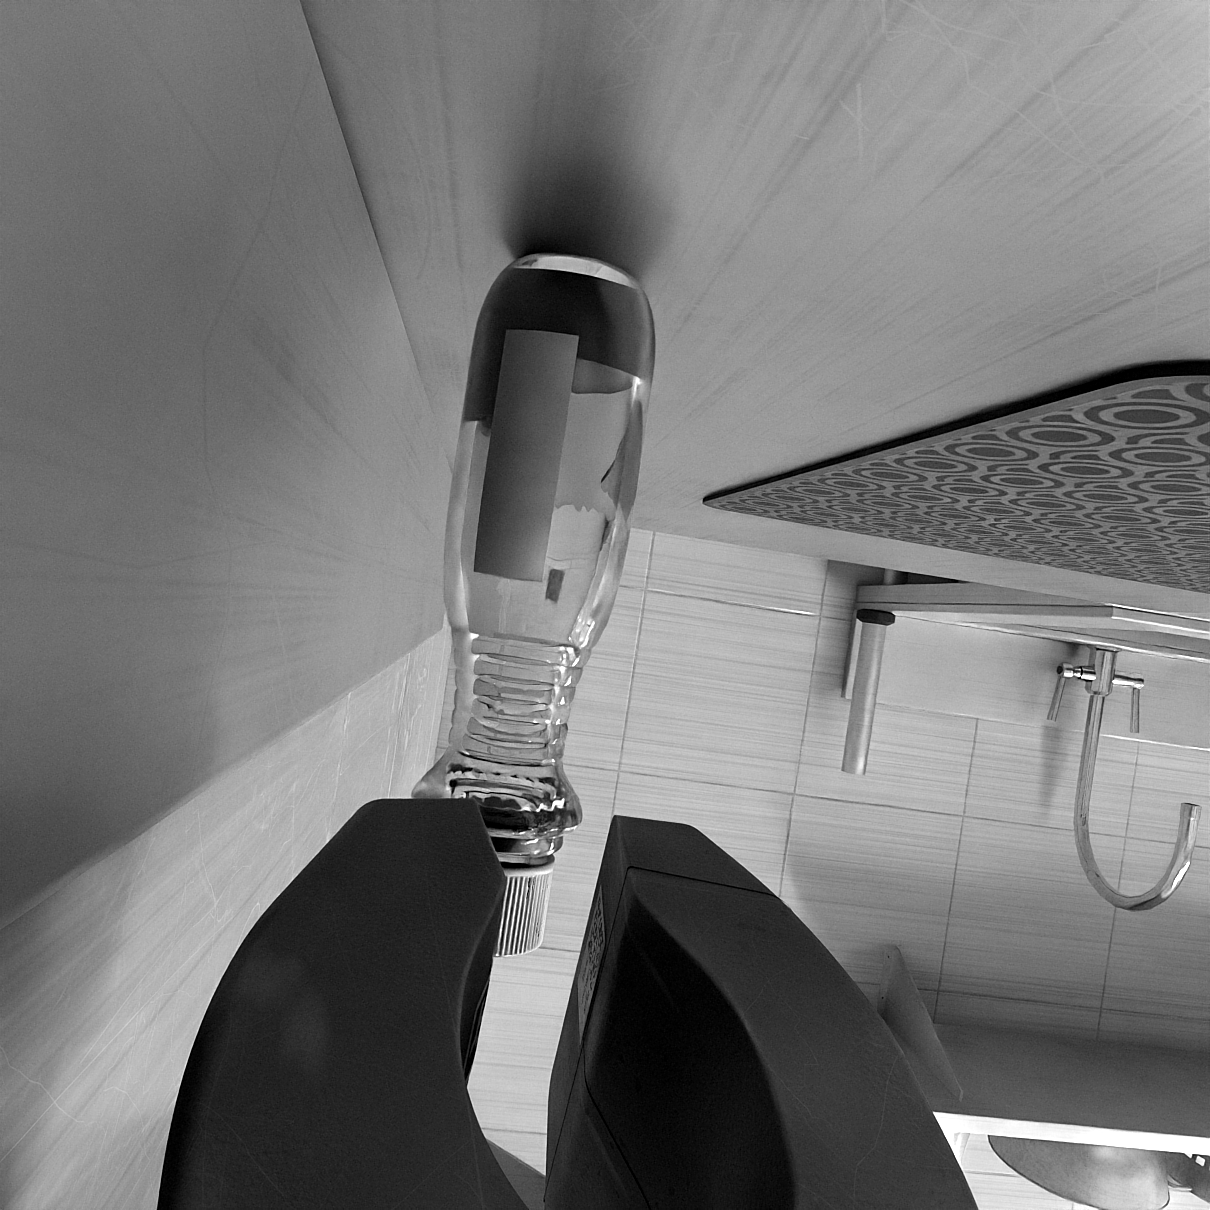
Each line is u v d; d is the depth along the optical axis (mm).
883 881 1681
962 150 134
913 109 125
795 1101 94
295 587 166
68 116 66
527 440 186
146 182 81
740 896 129
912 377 245
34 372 67
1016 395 247
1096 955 1725
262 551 139
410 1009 96
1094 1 101
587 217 175
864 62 117
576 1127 142
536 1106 1619
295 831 320
